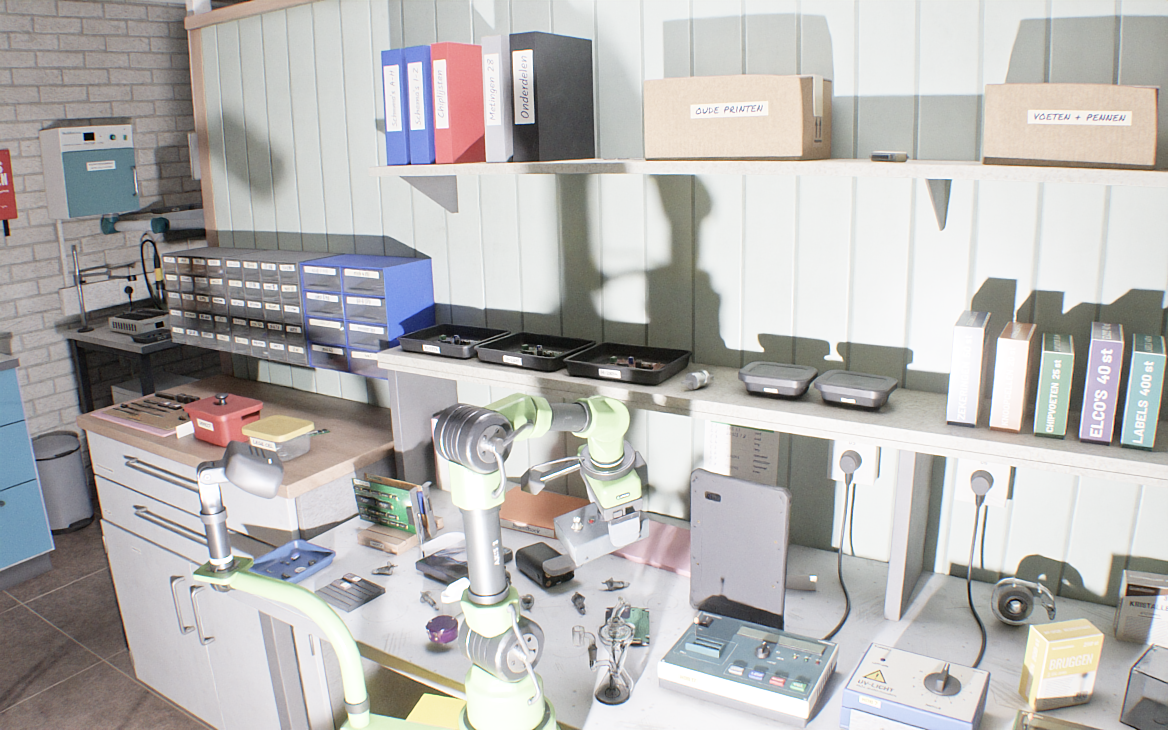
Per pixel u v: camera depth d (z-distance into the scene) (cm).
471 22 171.2
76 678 236.5
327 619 98.7
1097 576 130.2
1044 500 132.6
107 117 360.0
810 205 143.2
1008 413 117.3
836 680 116.4
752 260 151.0
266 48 205.3
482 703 94.9
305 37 197.2
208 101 221.7
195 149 229.5
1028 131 107.0
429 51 156.2
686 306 159.9
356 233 201.5
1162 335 118.3
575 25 158.9
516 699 94.6
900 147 133.1
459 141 158.0
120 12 357.3
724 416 136.5
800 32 137.3
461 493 88.9
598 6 155.5
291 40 199.9
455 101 155.7
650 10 150.3
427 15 176.7
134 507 200.3
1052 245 124.1
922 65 128.4
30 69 326.4
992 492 133.2
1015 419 116.9
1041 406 114.6
